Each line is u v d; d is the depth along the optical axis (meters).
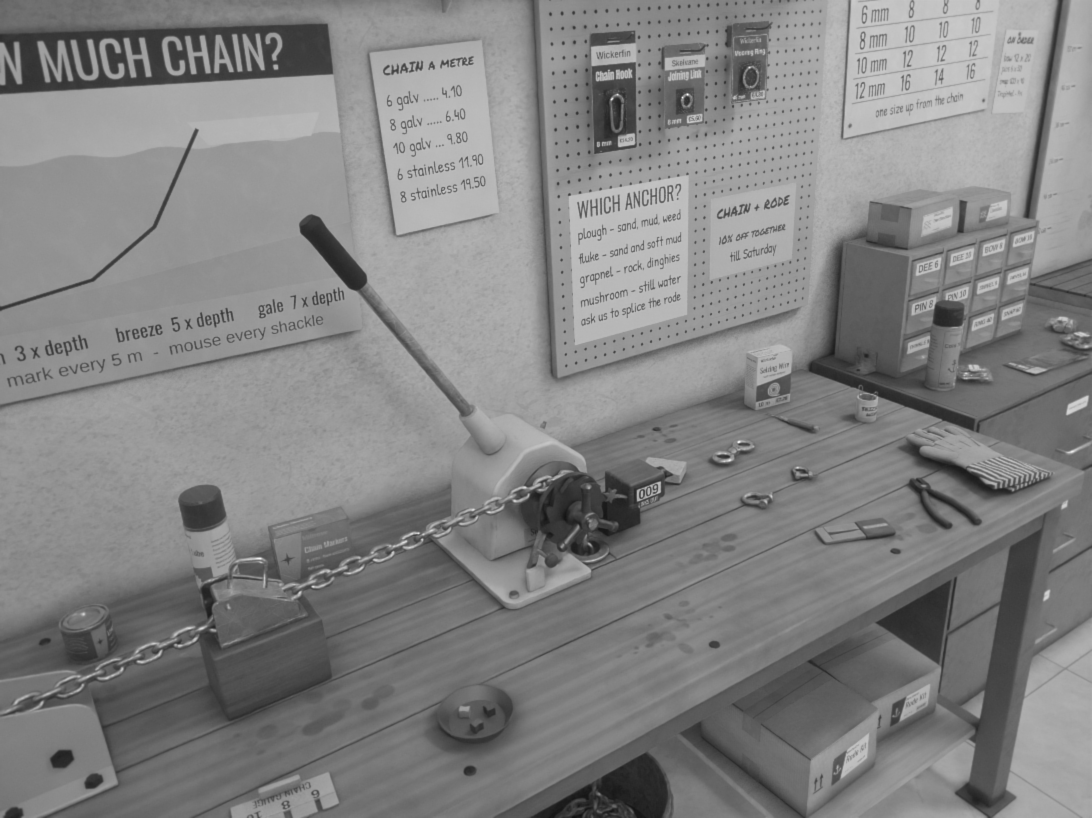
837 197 2.234
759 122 1.985
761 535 1.624
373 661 1.360
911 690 2.026
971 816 2.082
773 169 2.051
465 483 1.600
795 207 2.127
